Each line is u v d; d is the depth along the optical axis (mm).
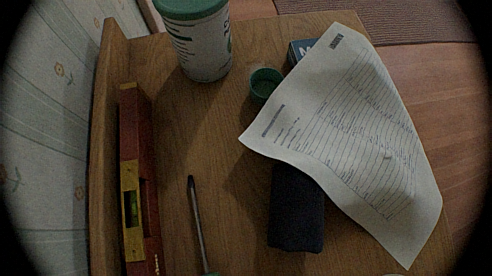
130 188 216
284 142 250
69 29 243
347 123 285
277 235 206
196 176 269
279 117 268
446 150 1112
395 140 279
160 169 272
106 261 185
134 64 329
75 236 202
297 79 287
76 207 214
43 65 195
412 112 1194
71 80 240
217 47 258
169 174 270
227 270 233
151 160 263
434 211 244
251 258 238
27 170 160
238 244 243
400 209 230
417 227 234
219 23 230
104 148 223
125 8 440
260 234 247
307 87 288
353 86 295
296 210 204
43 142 185
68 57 238
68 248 188
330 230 248
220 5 208
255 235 246
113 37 281
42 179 175
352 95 296
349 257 237
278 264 235
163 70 324
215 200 260
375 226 240
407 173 242
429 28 1437
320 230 201
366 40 311
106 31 276
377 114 297
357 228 248
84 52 274
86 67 275
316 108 285
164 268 228
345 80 292
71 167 219
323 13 369
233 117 298
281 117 267
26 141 164
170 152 280
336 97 293
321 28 356
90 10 296
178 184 266
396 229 236
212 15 214
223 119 297
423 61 1329
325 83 290
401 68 1303
